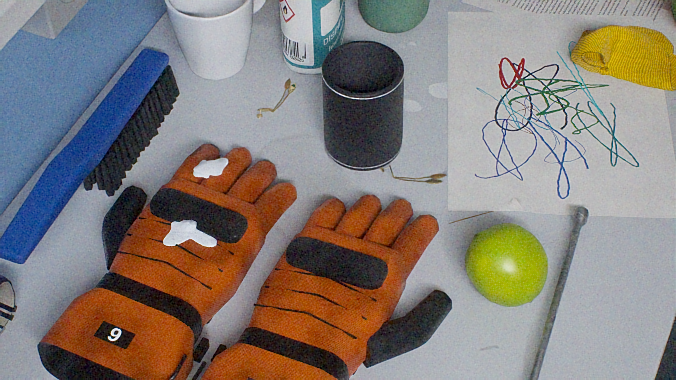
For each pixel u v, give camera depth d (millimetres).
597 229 1139
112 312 1019
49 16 1066
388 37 1316
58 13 1077
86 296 1029
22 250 1056
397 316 1080
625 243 1128
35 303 1096
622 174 1182
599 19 1326
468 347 1057
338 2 1241
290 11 1215
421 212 1157
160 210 1087
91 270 1119
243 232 1076
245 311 1086
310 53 1249
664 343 1057
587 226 1142
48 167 1108
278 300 1029
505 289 1045
